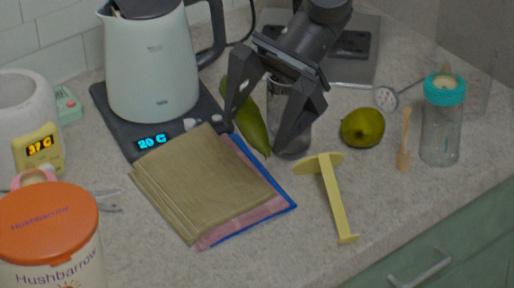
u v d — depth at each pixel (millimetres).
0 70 1486
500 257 1693
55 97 1478
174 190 1446
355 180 1484
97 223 1197
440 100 1438
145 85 1524
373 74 1689
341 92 1662
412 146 1547
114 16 1525
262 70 1322
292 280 1324
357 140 1506
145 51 1500
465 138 1562
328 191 1406
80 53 1691
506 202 1629
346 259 1355
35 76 1473
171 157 1501
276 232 1397
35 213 1200
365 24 1815
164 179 1466
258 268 1342
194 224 1391
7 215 1198
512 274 1751
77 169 1509
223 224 1392
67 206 1210
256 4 1890
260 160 1523
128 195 1461
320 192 1464
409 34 1803
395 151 1538
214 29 1606
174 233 1397
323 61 1721
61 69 1680
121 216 1425
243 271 1338
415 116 1608
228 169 1479
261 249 1371
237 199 1426
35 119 1418
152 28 1487
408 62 1732
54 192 1230
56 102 1485
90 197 1223
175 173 1473
